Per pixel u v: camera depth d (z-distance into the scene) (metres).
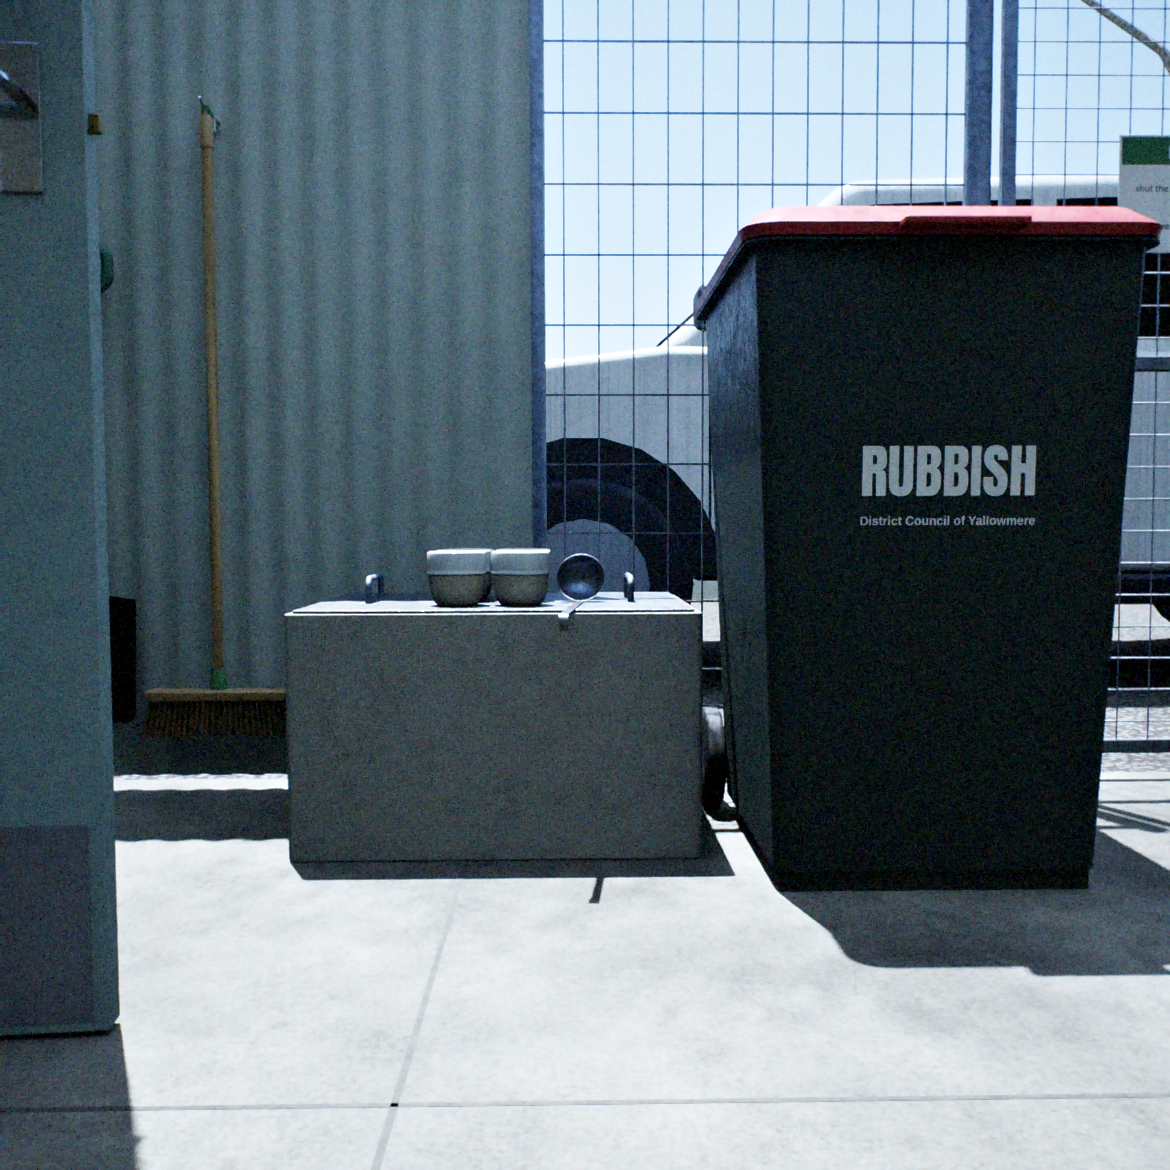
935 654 1.667
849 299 1.614
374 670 1.847
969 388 1.629
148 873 1.808
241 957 1.454
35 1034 1.234
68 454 1.190
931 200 3.713
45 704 1.201
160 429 2.360
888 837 1.693
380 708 1.851
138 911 1.629
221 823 2.112
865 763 1.681
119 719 2.325
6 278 1.174
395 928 1.557
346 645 1.844
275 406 2.357
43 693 1.200
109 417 2.346
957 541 1.651
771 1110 1.069
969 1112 1.064
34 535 1.191
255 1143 1.015
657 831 1.871
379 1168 0.973
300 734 1.851
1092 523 1.652
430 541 2.372
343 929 1.553
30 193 1.172
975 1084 1.117
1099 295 1.620
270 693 2.301
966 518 1.648
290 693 1.847
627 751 1.862
